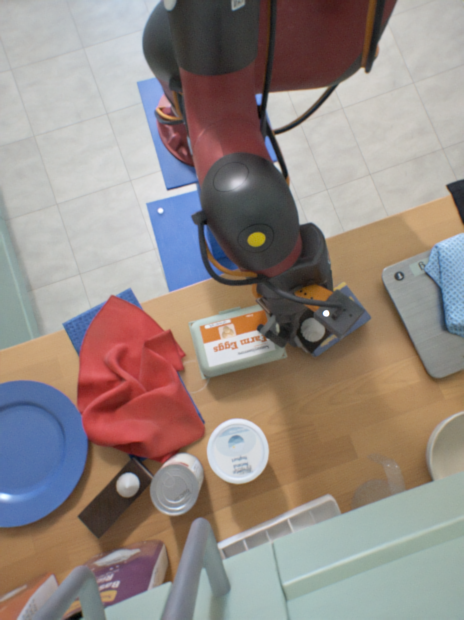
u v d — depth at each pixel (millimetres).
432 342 834
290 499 811
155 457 810
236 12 424
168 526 806
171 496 712
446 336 836
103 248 1827
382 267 875
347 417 832
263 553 277
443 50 1947
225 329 788
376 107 1911
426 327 838
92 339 853
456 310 816
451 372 826
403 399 836
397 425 829
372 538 246
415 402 836
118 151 1890
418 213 891
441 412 833
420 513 256
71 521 809
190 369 847
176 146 922
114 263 1817
